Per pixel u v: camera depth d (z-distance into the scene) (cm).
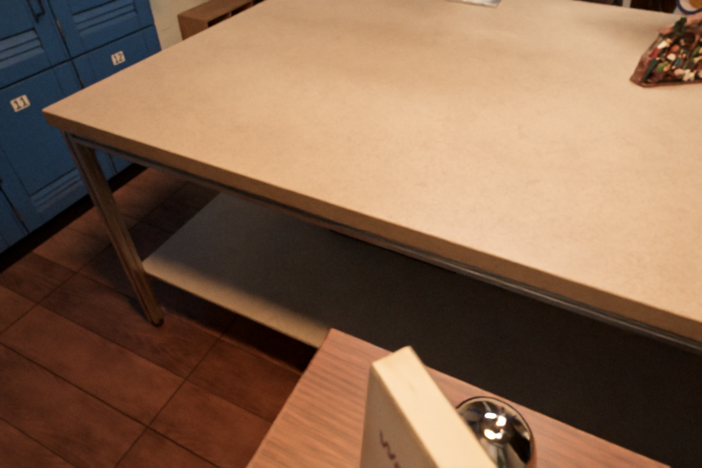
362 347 47.4
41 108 145.7
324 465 38.8
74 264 158.0
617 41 121.6
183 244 133.5
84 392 123.5
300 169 76.1
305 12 135.5
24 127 142.7
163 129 85.0
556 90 99.4
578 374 104.2
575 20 133.6
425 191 72.2
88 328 138.7
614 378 103.6
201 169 78.9
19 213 149.8
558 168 77.4
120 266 157.6
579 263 61.1
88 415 118.8
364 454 28.2
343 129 85.9
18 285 150.7
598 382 102.8
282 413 42.1
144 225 173.2
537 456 37.4
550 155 80.3
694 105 95.1
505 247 63.1
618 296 57.3
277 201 76.8
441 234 64.9
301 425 41.3
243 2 254.6
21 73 136.9
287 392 124.3
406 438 20.3
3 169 140.8
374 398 22.7
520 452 35.6
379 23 129.3
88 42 153.2
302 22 129.0
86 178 101.6
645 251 62.9
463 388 44.1
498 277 66.4
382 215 67.8
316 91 97.4
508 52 114.9
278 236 136.5
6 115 136.8
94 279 153.1
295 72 104.3
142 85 98.4
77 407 120.4
